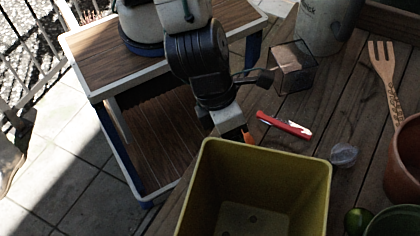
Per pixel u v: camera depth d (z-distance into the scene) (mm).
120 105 1325
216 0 1045
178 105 1689
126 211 1587
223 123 583
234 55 2049
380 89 797
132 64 927
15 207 1618
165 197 1515
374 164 703
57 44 2154
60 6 1188
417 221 548
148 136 1606
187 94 1721
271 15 2209
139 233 1534
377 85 803
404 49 856
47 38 1748
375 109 770
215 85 568
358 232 590
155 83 1344
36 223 1575
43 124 1848
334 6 728
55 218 1585
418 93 788
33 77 2024
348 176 691
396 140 574
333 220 648
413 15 809
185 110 1673
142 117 1661
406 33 843
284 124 745
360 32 891
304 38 826
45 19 2275
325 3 729
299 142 735
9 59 2105
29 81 2010
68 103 1914
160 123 1640
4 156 1604
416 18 805
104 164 1717
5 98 1953
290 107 781
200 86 575
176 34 525
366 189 677
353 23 682
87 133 1810
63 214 1593
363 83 807
